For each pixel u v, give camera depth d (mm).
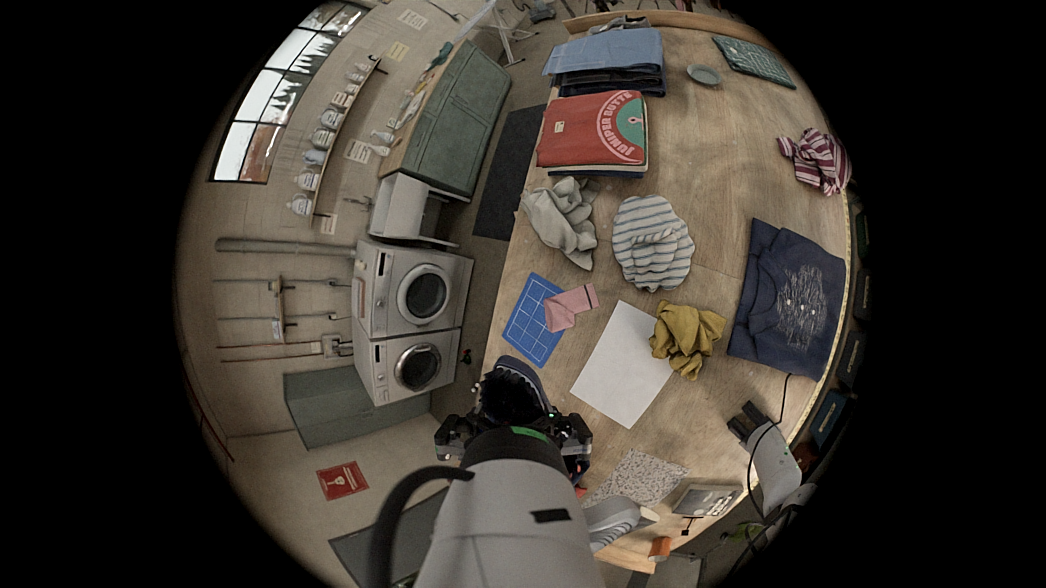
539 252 618
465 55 1168
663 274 403
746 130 233
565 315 553
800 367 166
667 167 399
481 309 1977
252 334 840
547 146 482
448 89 1276
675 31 222
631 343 472
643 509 370
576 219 479
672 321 366
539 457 95
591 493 496
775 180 216
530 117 1640
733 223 316
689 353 346
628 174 442
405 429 2177
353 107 1062
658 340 388
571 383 561
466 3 937
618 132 374
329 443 1302
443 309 1809
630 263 447
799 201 174
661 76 282
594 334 527
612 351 499
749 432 242
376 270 1254
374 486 1204
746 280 302
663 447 395
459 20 1123
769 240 249
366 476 1267
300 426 1027
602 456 492
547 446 112
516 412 217
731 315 329
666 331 382
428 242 2413
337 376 1618
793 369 182
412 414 2309
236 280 646
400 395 1661
